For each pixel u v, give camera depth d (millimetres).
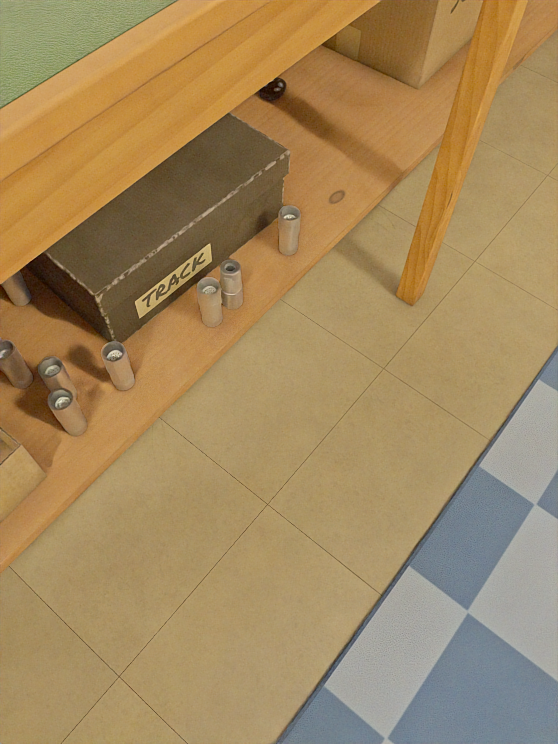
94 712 796
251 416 1011
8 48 244
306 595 875
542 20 1206
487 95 756
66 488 716
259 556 900
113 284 716
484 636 847
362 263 1173
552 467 971
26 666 821
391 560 901
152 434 991
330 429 1002
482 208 1250
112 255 734
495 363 1070
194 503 937
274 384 1041
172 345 815
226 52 354
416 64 1051
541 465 973
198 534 914
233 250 886
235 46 357
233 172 806
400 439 996
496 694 811
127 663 826
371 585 883
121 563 891
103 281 715
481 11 683
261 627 853
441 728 790
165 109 342
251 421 1006
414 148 1011
